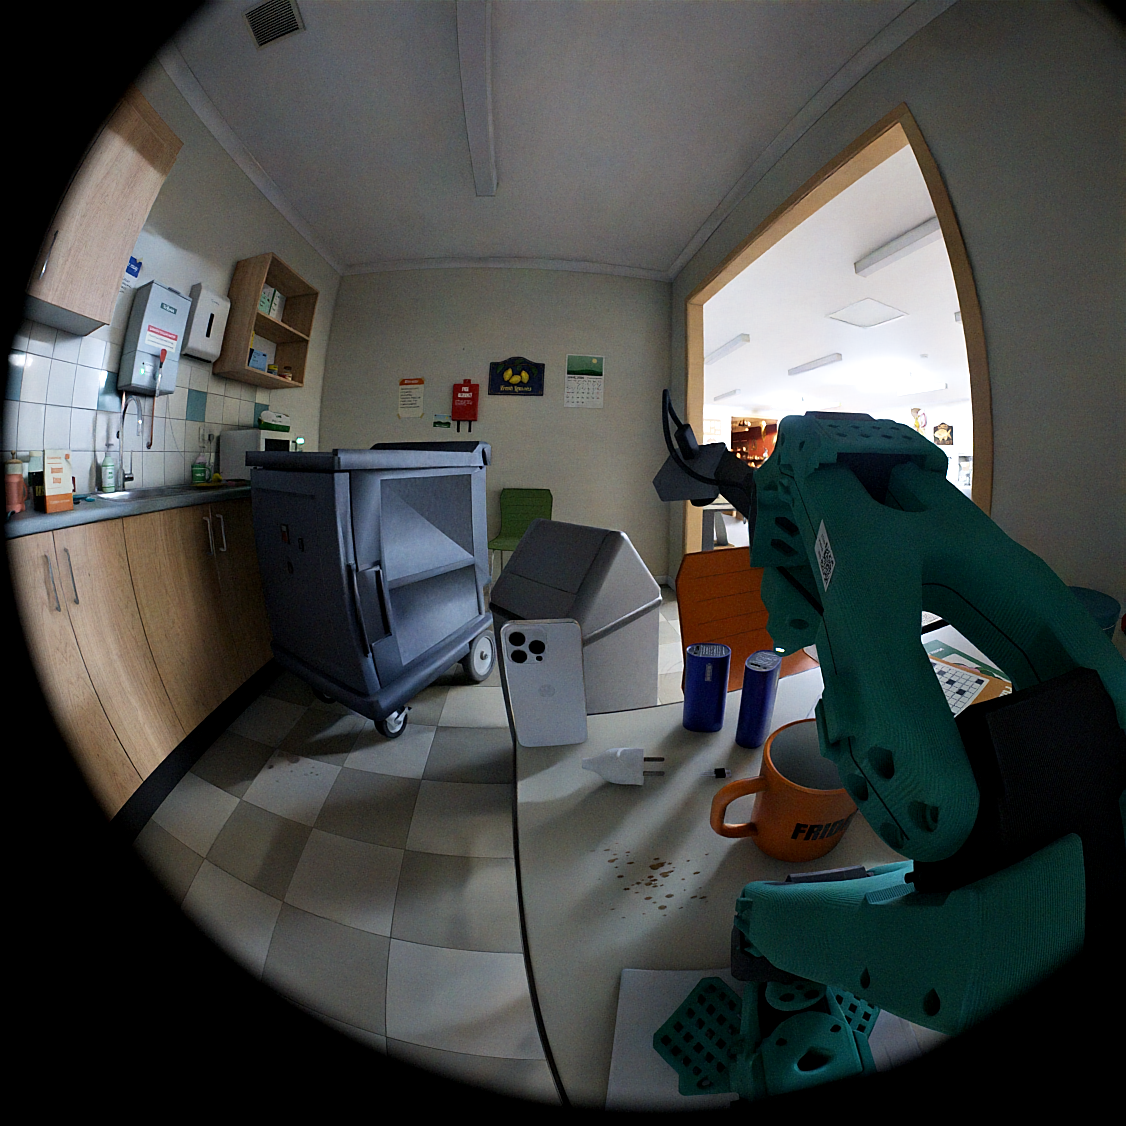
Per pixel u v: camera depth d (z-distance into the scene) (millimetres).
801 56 784
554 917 111
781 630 178
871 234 2014
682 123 1284
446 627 1246
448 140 1218
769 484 156
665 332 3011
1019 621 50
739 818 211
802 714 351
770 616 176
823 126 1074
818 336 4325
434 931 257
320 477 775
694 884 147
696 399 2670
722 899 131
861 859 142
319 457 760
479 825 653
